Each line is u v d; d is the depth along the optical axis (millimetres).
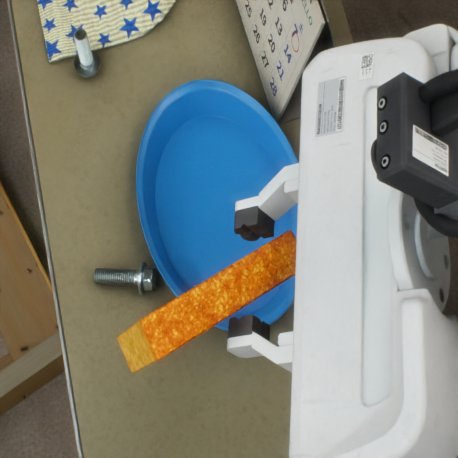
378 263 442
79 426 731
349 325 438
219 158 799
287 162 780
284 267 501
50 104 820
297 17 731
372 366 428
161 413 733
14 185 1802
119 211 787
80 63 819
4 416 1661
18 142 1831
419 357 403
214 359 746
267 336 493
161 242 772
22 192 1797
